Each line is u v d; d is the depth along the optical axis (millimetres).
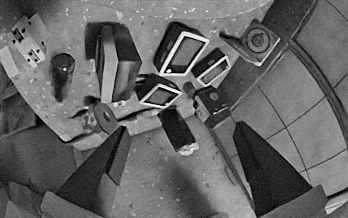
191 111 627
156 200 422
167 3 130
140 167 480
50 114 217
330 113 182
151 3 122
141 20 179
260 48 282
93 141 422
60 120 251
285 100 309
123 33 160
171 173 499
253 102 416
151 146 540
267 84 353
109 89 146
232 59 404
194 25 232
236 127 73
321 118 210
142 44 220
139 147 524
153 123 538
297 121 282
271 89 344
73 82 201
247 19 266
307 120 252
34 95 156
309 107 242
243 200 486
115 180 54
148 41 221
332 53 144
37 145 496
